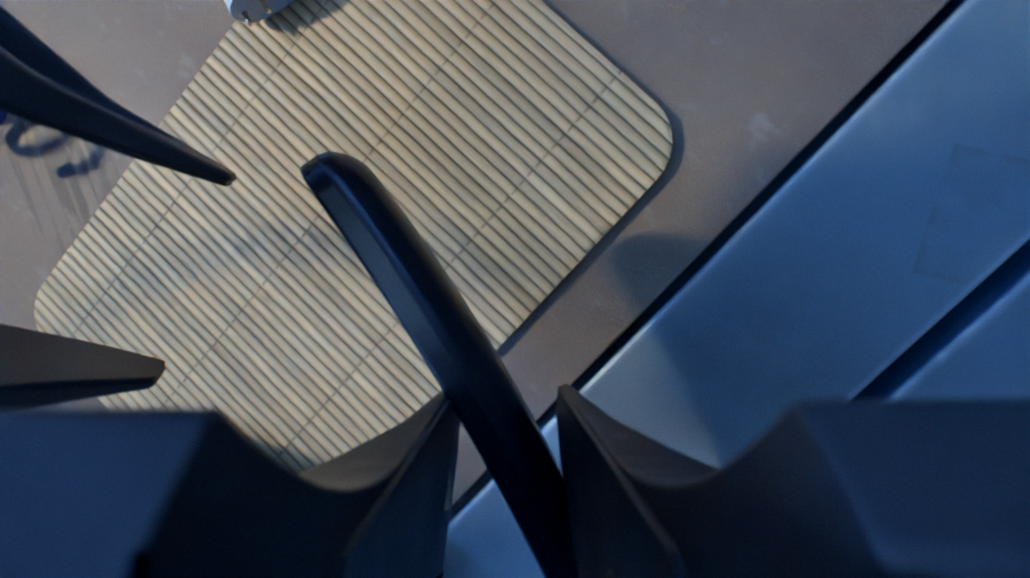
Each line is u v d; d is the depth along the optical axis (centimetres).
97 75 25.4
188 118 24.4
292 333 24.1
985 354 20.1
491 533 23.7
